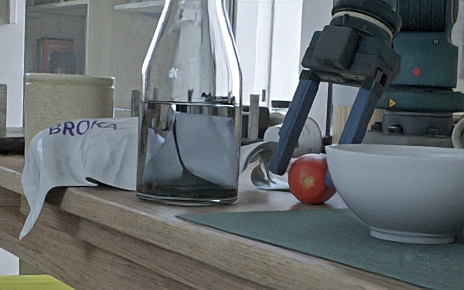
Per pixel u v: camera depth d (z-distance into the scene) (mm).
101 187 1032
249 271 704
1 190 1262
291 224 804
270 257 680
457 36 2529
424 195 696
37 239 1283
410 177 692
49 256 1244
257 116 1583
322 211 899
